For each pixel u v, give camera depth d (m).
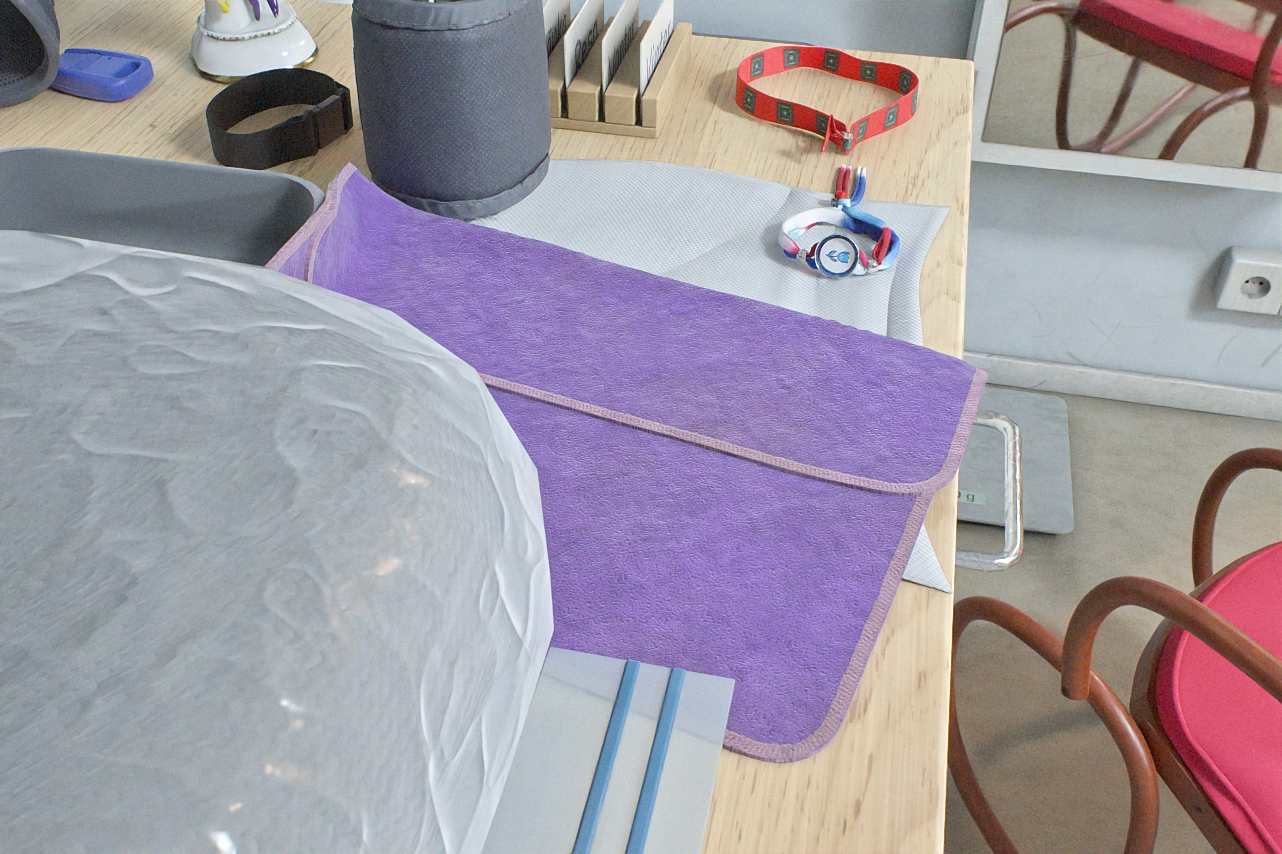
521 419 0.456
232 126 0.631
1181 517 1.759
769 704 0.361
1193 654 1.059
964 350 1.968
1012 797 1.422
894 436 0.444
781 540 0.408
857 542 0.406
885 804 0.339
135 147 0.616
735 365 0.477
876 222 0.544
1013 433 0.588
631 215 0.566
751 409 0.457
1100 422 1.914
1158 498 1.788
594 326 0.495
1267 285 1.758
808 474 0.430
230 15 0.663
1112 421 1.916
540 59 0.549
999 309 1.906
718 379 0.470
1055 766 1.453
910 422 0.449
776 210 0.568
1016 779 1.440
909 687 0.368
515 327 0.495
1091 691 1.069
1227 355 1.871
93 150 0.614
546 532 0.412
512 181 0.557
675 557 0.401
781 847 0.329
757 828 0.333
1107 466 1.839
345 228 0.517
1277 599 1.096
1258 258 1.731
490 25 0.512
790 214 0.566
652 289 0.512
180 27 0.724
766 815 0.336
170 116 0.641
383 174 0.553
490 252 0.532
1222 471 1.370
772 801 0.339
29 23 0.653
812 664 0.372
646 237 0.552
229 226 0.533
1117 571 1.682
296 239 0.465
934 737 0.355
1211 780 1.021
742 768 0.347
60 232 0.547
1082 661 1.035
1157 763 1.059
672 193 0.580
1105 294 1.849
